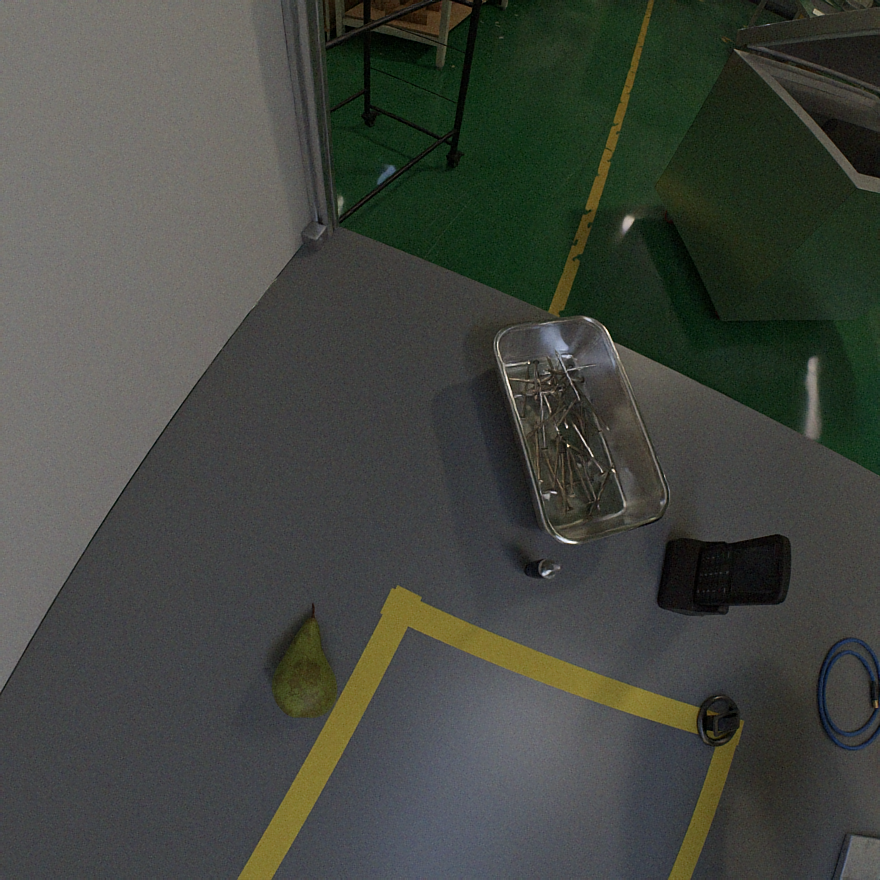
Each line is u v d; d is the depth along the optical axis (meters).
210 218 0.433
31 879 0.254
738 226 1.324
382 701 0.384
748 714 0.367
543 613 0.429
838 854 0.270
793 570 0.444
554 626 0.423
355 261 0.636
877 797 0.295
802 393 1.444
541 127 2.103
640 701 0.382
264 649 0.402
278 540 0.456
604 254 1.704
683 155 1.561
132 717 0.356
